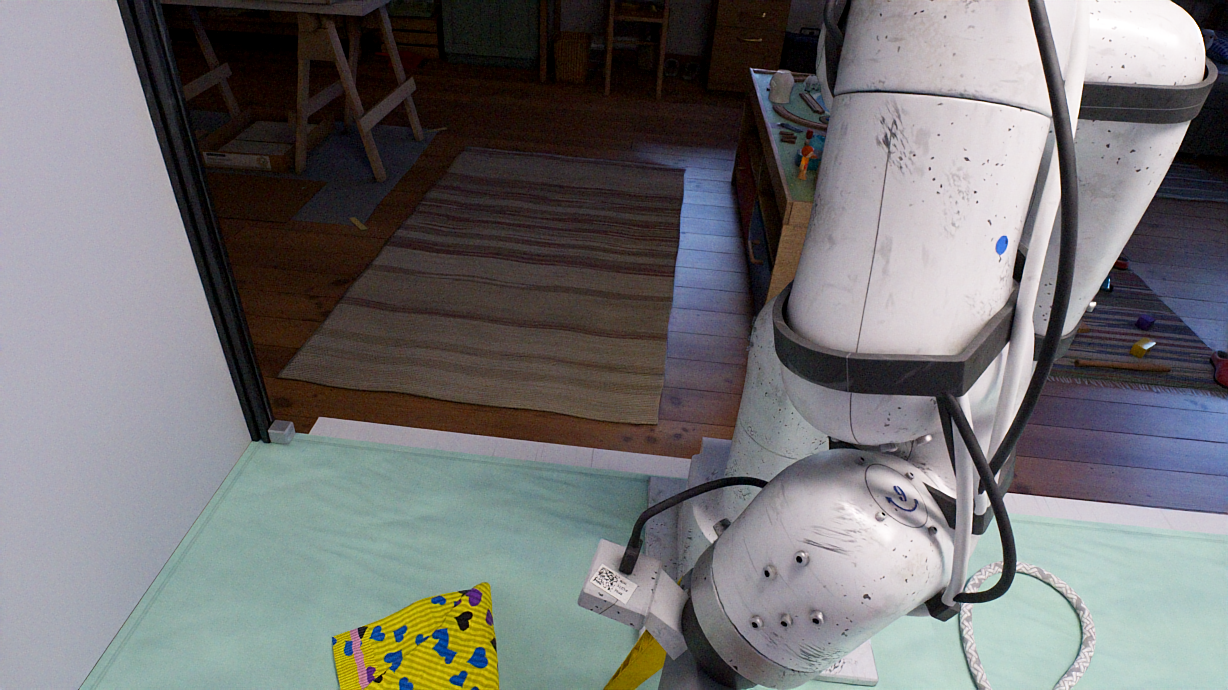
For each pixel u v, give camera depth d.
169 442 0.589
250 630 0.555
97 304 0.493
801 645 0.298
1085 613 0.597
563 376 2.098
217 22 4.645
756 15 4.084
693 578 0.348
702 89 4.564
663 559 0.621
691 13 4.808
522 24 4.524
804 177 2.098
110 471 0.522
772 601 0.298
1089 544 0.671
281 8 2.659
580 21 4.907
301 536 0.631
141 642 0.540
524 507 0.674
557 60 4.439
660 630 0.363
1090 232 0.346
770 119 2.541
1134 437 2.019
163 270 0.560
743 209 2.955
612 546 0.380
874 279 0.254
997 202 0.243
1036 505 0.713
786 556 0.291
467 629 0.543
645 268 2.636
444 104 4.050
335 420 0.759
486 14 4.501
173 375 0.586
